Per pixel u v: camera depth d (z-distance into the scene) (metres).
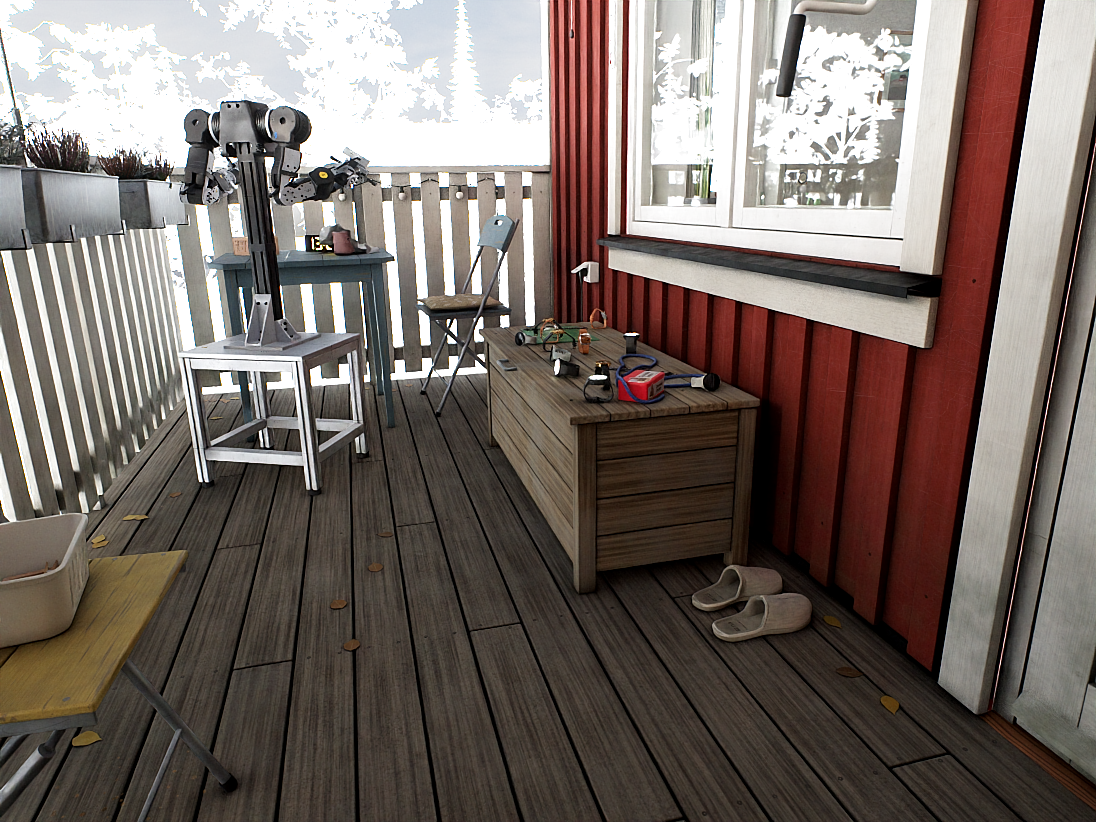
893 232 1.515
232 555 2.015
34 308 1.931
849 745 1.285
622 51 2.747
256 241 2.388
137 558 1.030
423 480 2.530
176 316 3.450
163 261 3.327
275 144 2.345
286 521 2.223
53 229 1.591
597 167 3.065
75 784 1.228
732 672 1.498
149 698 1.135
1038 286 1.136
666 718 1.359
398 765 1.257
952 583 1.390
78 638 0.842
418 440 2.949
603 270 3.169
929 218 1.337
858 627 1.632
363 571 1.916
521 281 3.891
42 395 1.934
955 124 1.274
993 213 1.208
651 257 2.598
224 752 1.293
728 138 2.106
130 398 2.659
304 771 1.247
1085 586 1.154
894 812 1.145
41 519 0.961
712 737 1.324
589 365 2.136
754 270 1.842
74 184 1.717
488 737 1.319
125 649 0.821
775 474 1.970
